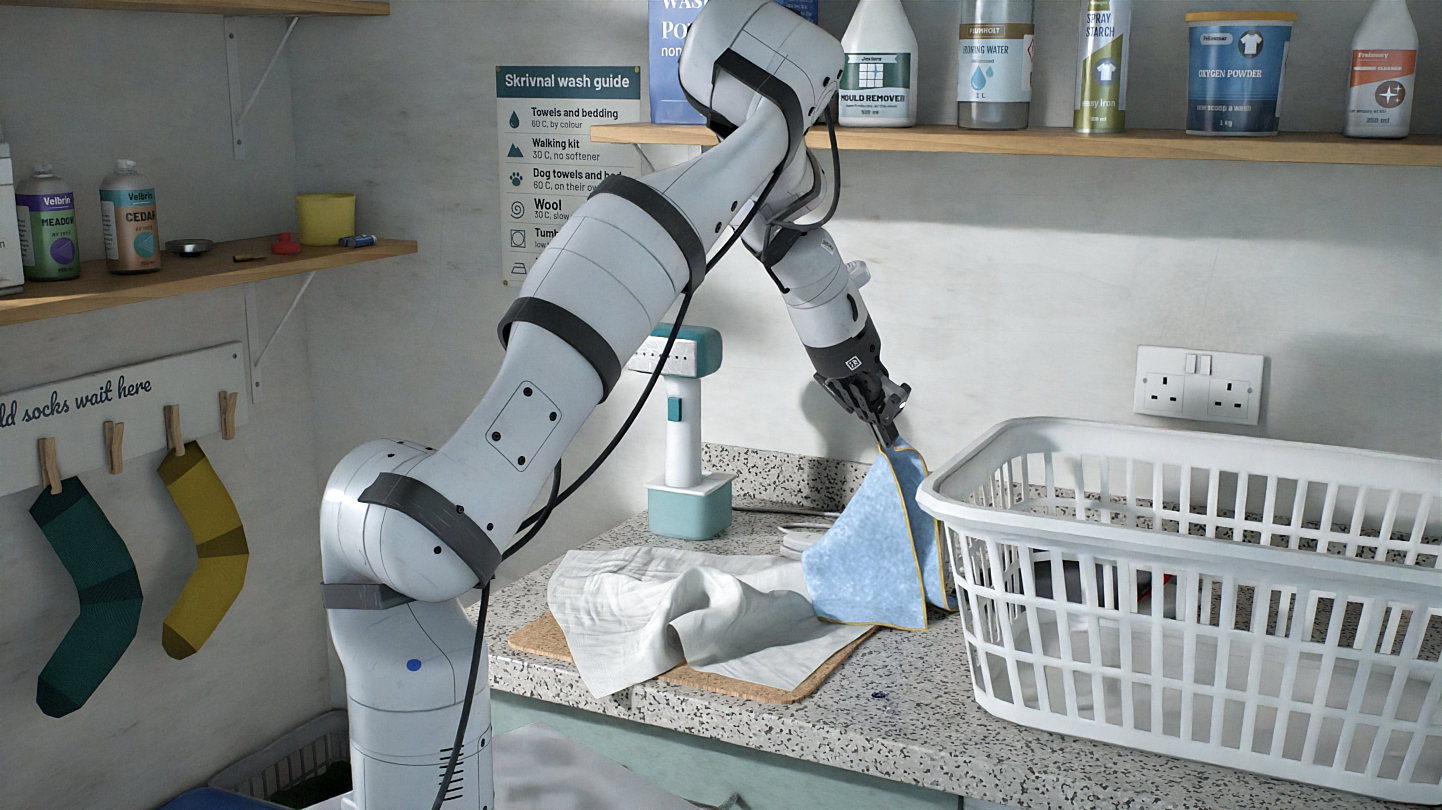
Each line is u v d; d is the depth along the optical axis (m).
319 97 2.221
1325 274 1.632
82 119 1.906
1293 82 1.606
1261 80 1.463
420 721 0.900
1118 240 1.727
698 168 0.979
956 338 1.843
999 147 1.514
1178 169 1.680
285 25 2.219
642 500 2.109
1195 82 1.497
